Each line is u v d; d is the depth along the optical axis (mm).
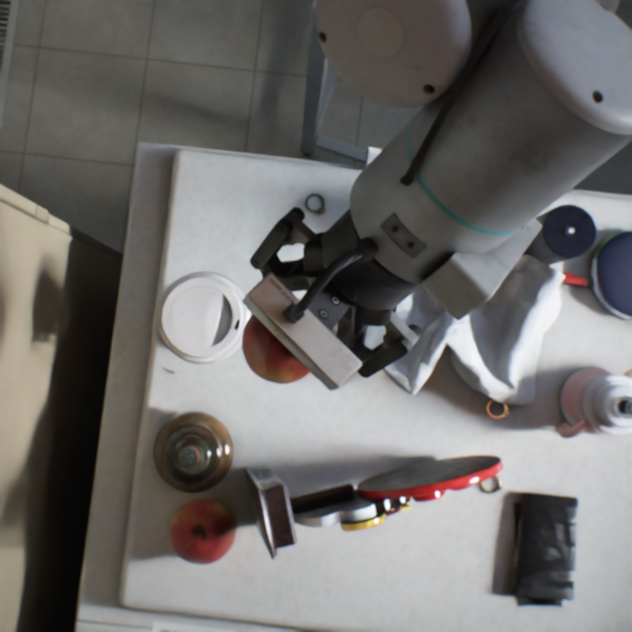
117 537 1088
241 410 1077
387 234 634
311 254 735
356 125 2070
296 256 1095
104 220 2051
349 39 582
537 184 565
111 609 1080
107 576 1084
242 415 1077
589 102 517
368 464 1070
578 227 946
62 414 1225
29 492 1101
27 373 1035
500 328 1054
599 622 1050
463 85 556
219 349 958
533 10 537
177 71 2085
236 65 2085
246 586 1057
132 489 1073
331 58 599
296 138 2067
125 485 1095
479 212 590
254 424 1075
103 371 1472
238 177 1106
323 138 1933
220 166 1107
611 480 1067
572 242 944
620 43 555
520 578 1039
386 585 1056
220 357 969
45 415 1136
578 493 1065
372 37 571
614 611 1052
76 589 1452
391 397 1078
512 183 567
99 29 2096
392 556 1059
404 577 1057
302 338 676
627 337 1084
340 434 1074
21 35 2095
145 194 1130
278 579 1057
